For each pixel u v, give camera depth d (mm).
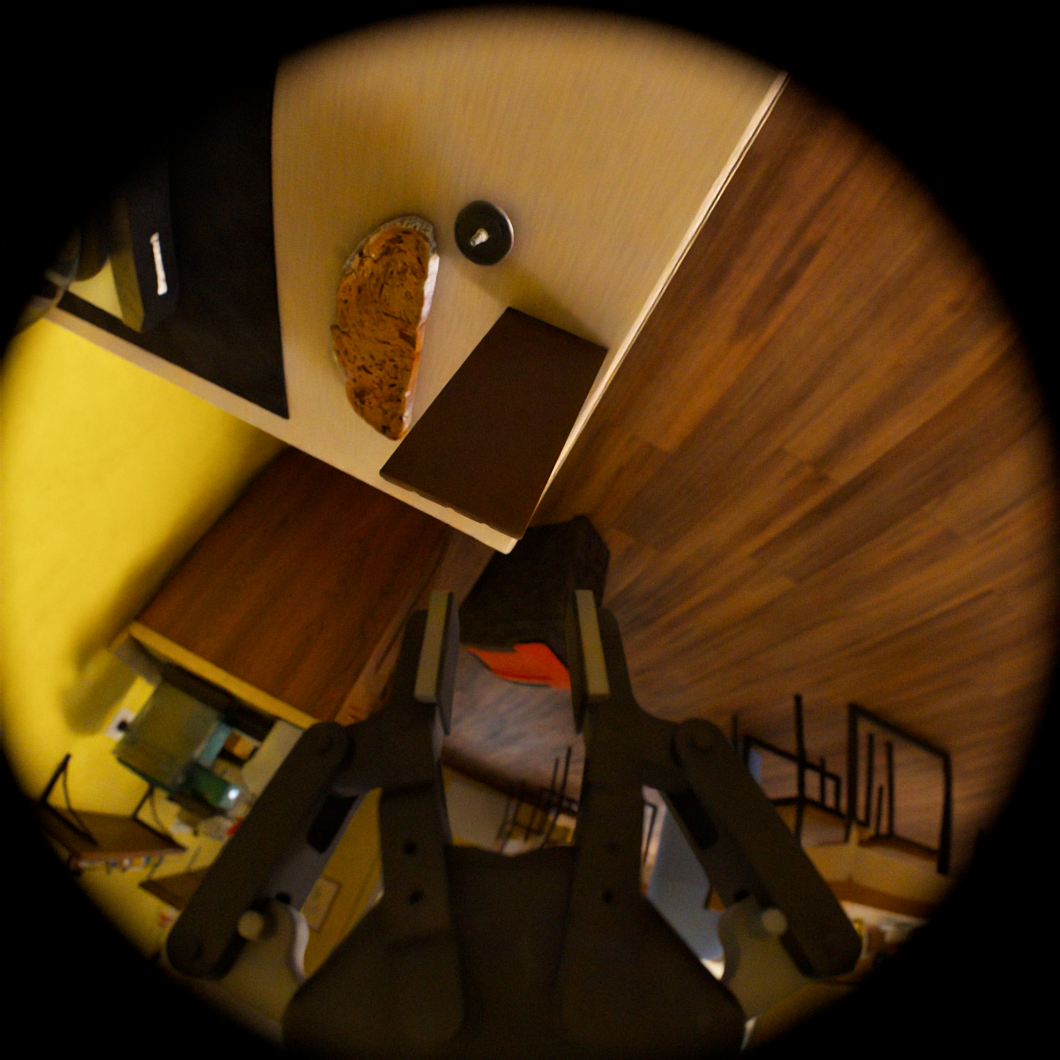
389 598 1271
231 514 1248
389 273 294
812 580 1394
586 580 1441
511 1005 72
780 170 706
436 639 130
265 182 277
